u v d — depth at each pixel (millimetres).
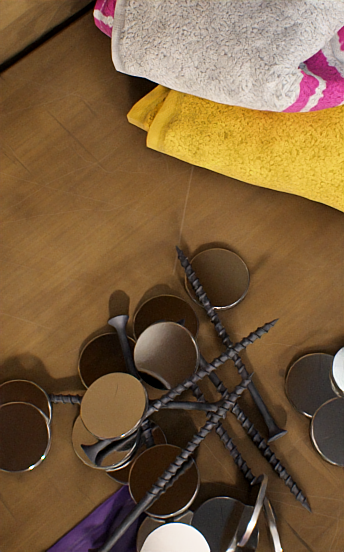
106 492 454
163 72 502
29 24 535
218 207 509
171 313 484
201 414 468
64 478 456
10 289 490
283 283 493
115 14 524
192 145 496
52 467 458
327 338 483
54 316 485
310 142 480
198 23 486
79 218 505
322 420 462
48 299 489
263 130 488
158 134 500
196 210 508
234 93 473
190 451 439
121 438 446
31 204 508
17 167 516
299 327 485
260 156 487
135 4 517
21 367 476
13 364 476
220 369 477
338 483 457
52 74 537
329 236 503
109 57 541
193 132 496
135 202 509
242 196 511
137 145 521
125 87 534
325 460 461
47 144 521
